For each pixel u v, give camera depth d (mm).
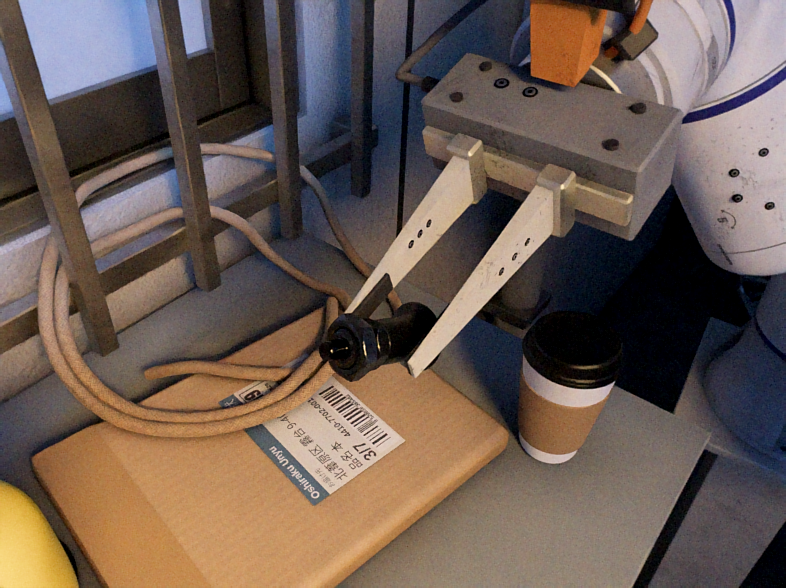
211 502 435
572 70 302
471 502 471
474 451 474
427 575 428
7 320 465
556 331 453
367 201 847
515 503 471
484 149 327
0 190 535
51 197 437
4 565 160
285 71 555
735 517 881
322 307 589
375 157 821
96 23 552
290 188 621
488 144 327
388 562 434
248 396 505
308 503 437
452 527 455
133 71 596
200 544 412
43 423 511
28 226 518
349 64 712
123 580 392
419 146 892
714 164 413
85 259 475
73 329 569
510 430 521
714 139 401
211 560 404
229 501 436
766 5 359
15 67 385
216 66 653
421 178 931
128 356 568
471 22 869
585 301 2002
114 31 567
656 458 505
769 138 394
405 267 310
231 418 476
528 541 449
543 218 301
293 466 458
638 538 453
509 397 548
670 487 486
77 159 577
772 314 718
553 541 450
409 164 891
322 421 489
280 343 551
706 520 910
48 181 430
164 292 635
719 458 845
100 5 548
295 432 480
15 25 376
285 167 608
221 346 582
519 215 293
